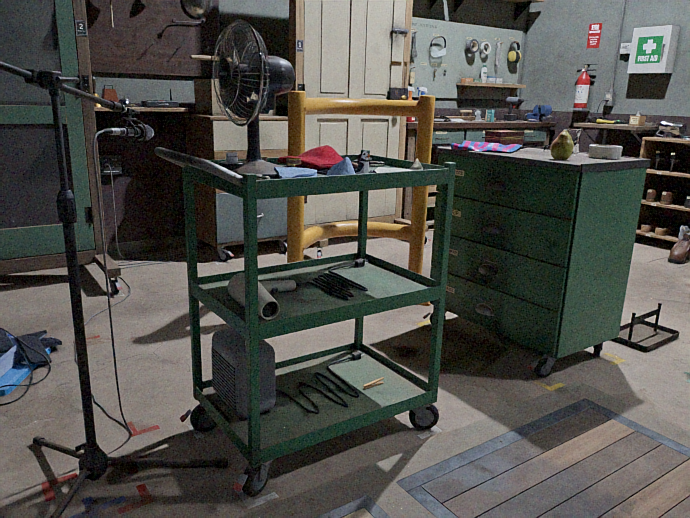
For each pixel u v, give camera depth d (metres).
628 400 2.129
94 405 1.996
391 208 4.431
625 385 2.242
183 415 1.815
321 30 3.740
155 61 3.662
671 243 4.577
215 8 3.793
